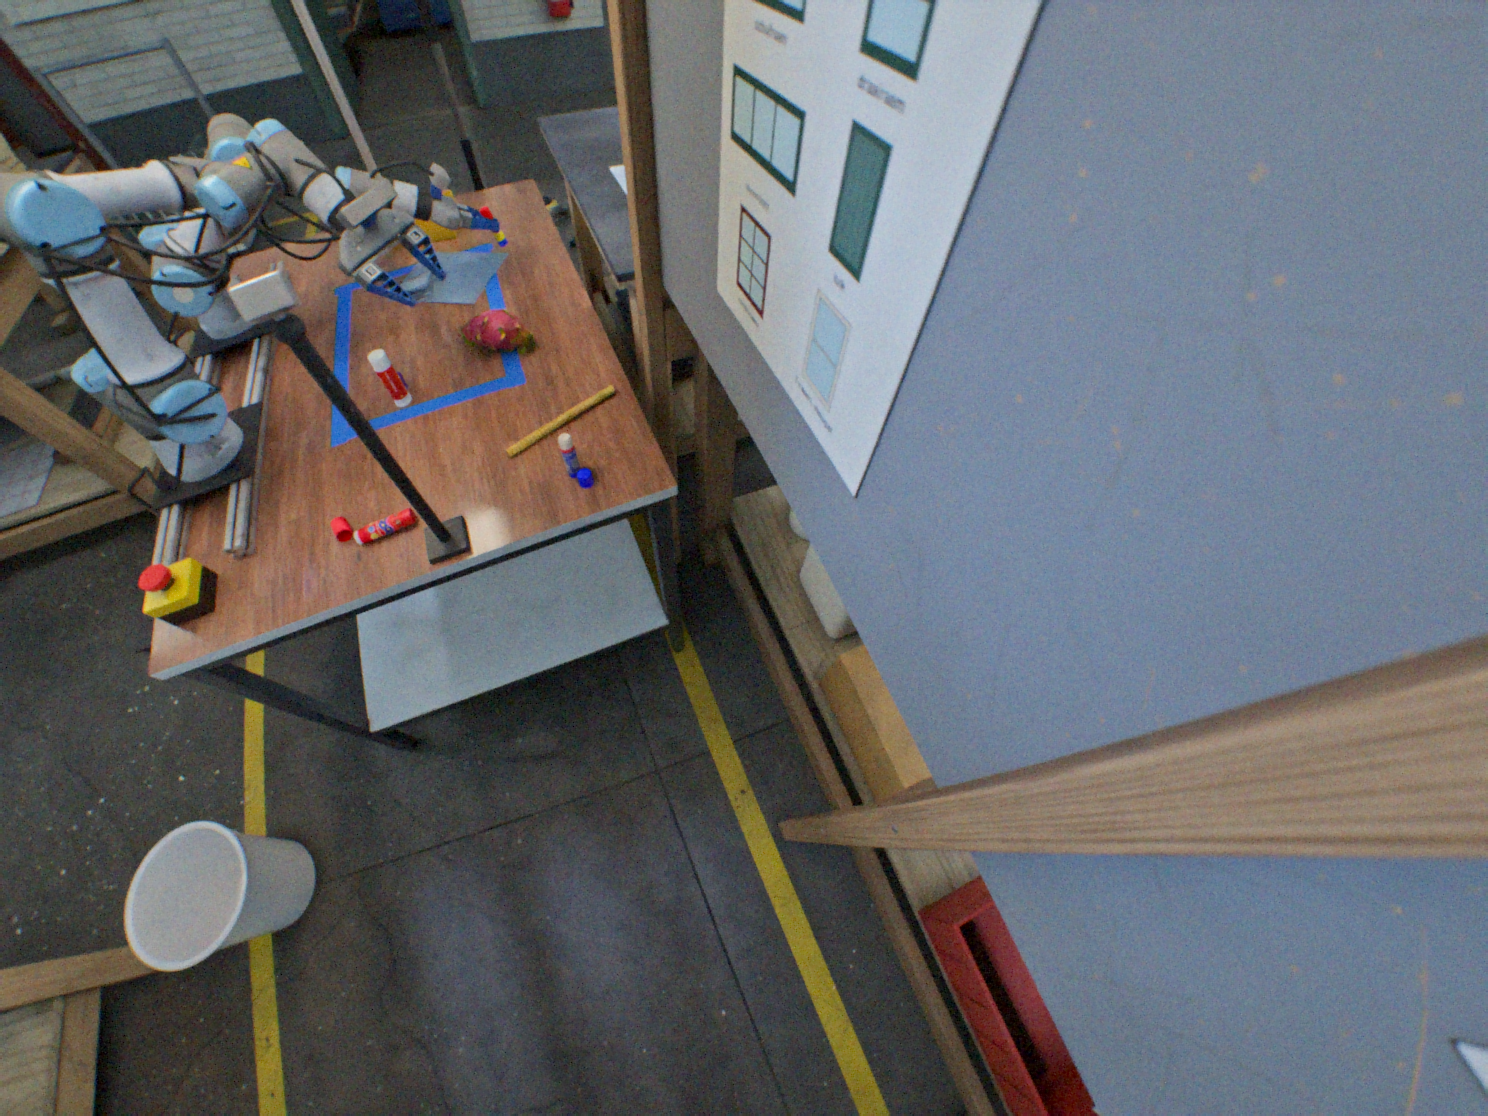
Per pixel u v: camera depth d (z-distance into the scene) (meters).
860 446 0.378
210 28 2.454
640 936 1.070
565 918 1.079
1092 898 0.265
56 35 2.176
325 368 0.428
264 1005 0.933
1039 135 0.166
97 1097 0.813
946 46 0.182
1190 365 0.148
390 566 0.688
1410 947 0.121
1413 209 0.088
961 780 0.383
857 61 0.230
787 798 1.237
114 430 1.451
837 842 0.695
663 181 0.592
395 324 0.952
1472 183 0.079
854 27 0.222
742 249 0.447
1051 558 0.238
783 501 1.396
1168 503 0.171
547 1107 0.890
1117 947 0.253
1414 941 0.120
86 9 2.150
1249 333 0.128
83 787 1.117
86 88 2.395
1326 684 0.128
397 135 3.202
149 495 1.374
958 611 0.328
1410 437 0.101
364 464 0.775
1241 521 0.147
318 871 1.082
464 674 1.126
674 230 0.618
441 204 0.866
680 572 1.530
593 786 1.232
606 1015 0.985
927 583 0.355
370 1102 0.867
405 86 3.802
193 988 0.933
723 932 1.081
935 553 0.334
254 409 0.785
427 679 1.115
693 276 0.611
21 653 1.282
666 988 1.018
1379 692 0.102
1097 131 0.147
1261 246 0.118
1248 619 0.153
